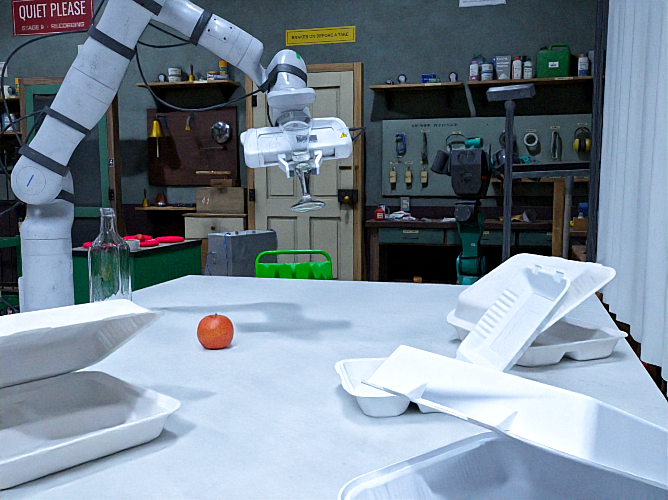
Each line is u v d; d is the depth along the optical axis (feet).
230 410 2.839
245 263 15.401
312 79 17.290
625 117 4.654
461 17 17.717
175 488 2.131
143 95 20.478
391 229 17.236
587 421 1.352
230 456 2.371
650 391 3.082
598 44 5.577
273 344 3.961
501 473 2.158
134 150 20.763
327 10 18.665
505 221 5.819
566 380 3.246
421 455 2.039
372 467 2.276
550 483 2.064
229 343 3.866
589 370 3.414
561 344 3.424
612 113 5.379
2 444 2.394
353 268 17.544
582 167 7.901
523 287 3.189
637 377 3.296
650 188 3.509
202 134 20.008
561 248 7.237
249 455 2.378
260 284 6.208
